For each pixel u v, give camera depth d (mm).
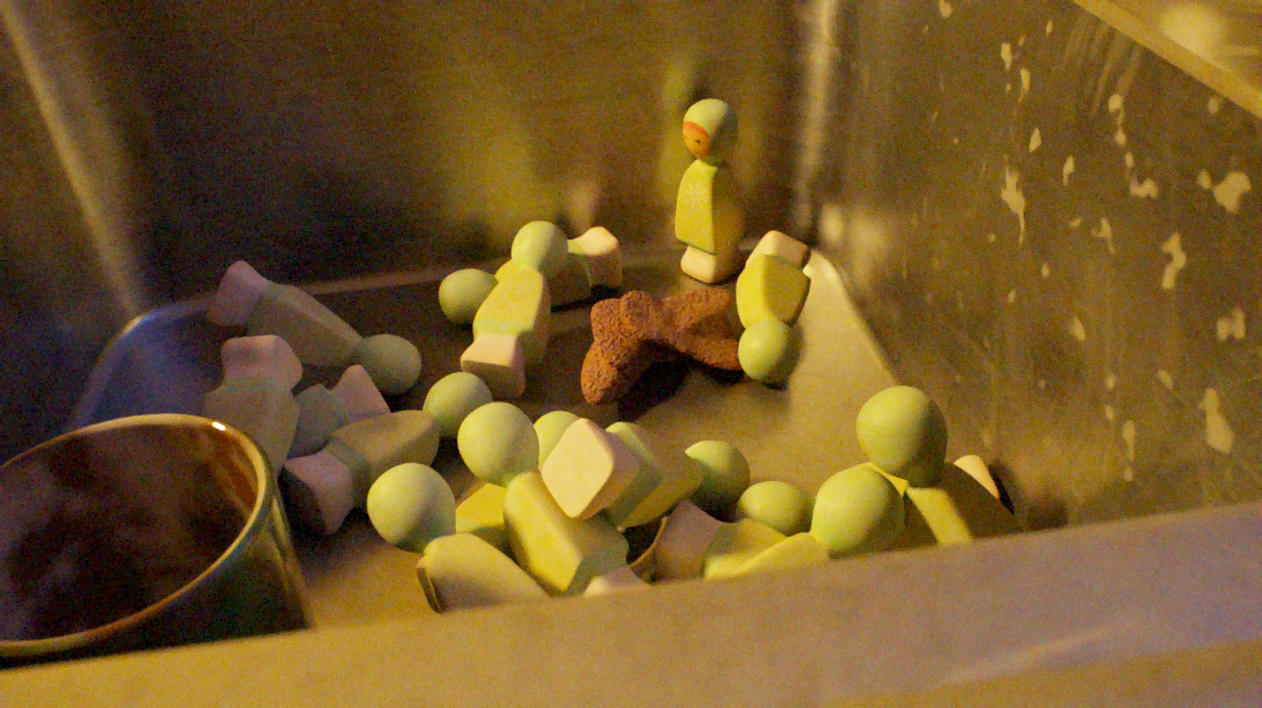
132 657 117
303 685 112
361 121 486
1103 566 121
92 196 470
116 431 281
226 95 472
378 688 112
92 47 452
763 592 120
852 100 473
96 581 297
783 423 419
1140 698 104
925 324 410
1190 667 108
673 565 337
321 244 512
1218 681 106
